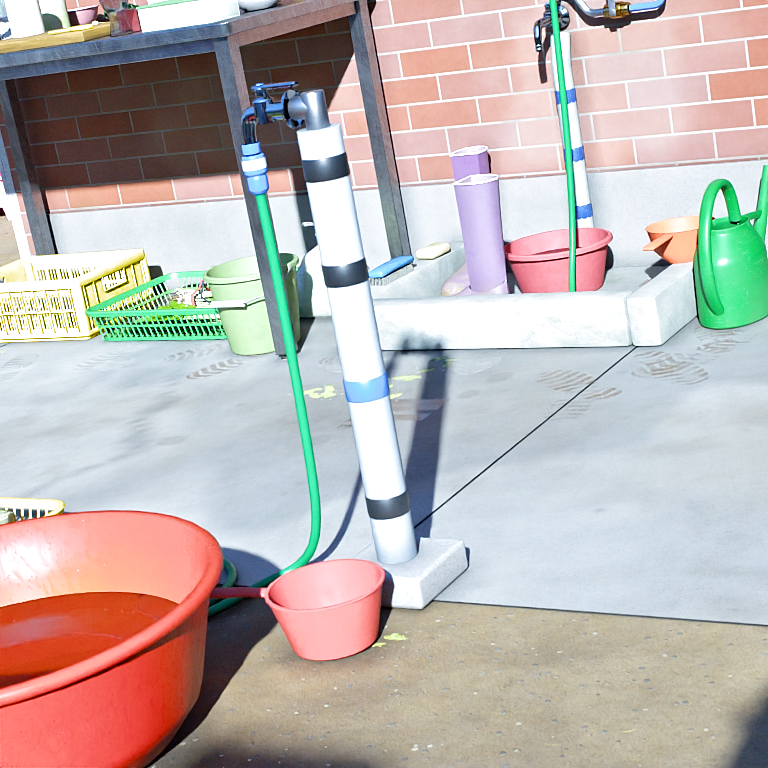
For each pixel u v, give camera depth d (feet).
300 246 14.918
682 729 6.382
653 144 12.962
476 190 11.997
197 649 6.874
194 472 10.464
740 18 12.298
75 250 16.284
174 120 15.213
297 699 7.211
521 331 11.807
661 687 6.752
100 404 12.438
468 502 9.107
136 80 15.282
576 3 12.744
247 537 9.186
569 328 11.606
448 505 9.116
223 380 12.481
